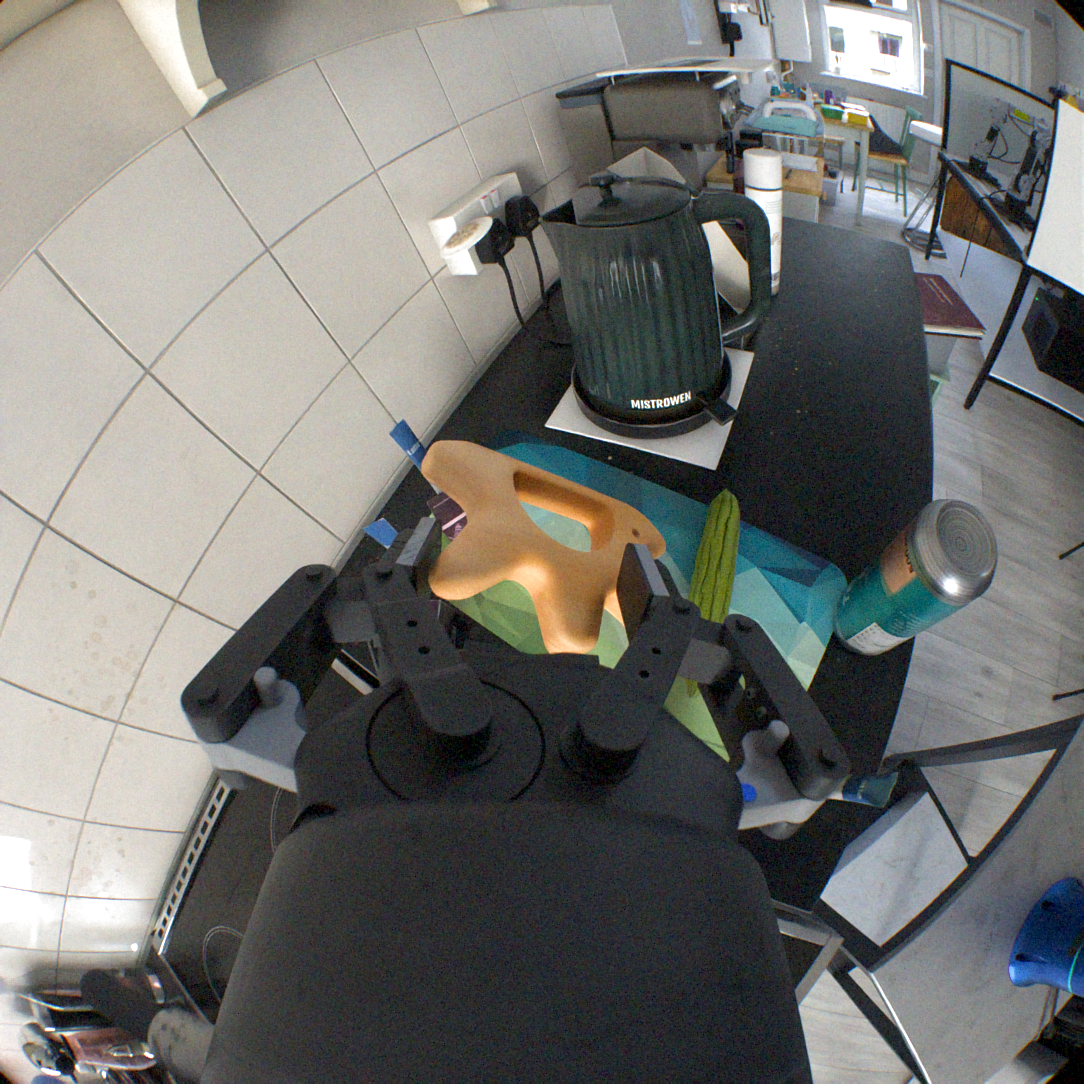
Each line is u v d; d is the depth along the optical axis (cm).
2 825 15.8
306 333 38.1
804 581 35.1
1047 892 14.6
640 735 6.8
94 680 27.6
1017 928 14.8
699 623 12.2
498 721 7.8
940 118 146.6
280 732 7.3
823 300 50.9
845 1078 34.9
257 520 40.8
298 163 28.5
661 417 44.8
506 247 47.6
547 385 56.6
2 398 15.7
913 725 87.8
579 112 46.2
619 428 46.8
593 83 45.8
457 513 45.0
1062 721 28.3
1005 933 15.5
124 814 30.6
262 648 8.3
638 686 8.3
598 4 43.1
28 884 16.5
